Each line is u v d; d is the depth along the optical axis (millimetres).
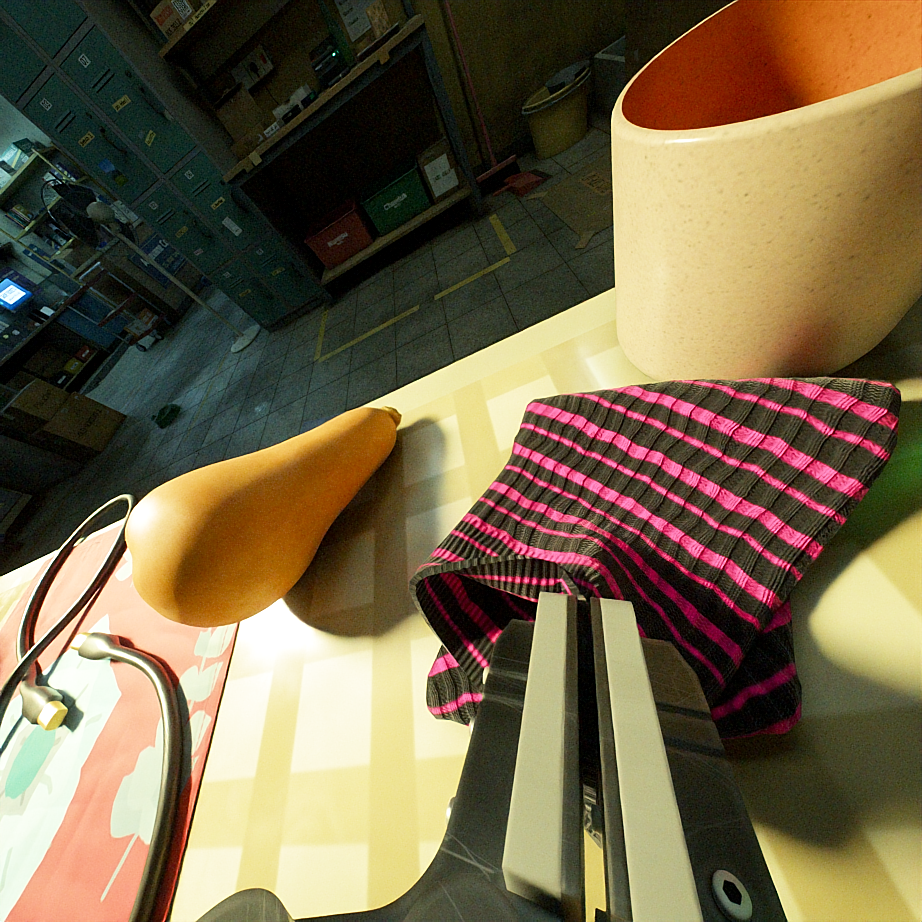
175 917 103
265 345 2454
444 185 1924
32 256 5181
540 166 1986
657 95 93
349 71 1474
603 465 106
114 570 228
